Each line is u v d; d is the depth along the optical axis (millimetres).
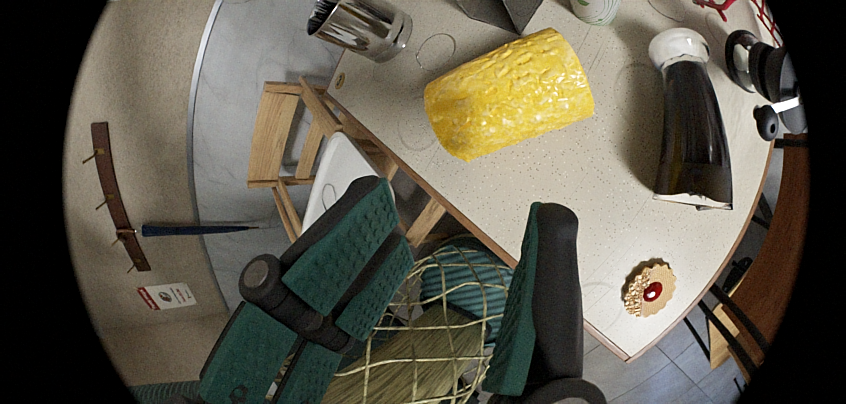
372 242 67
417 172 282
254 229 863
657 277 121
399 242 86
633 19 122
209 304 735
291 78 638
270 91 435
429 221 805
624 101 148
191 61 294
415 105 281
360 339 65
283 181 648
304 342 50
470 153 182
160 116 273
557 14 172
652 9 103
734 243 61
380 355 535
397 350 570
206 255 643
